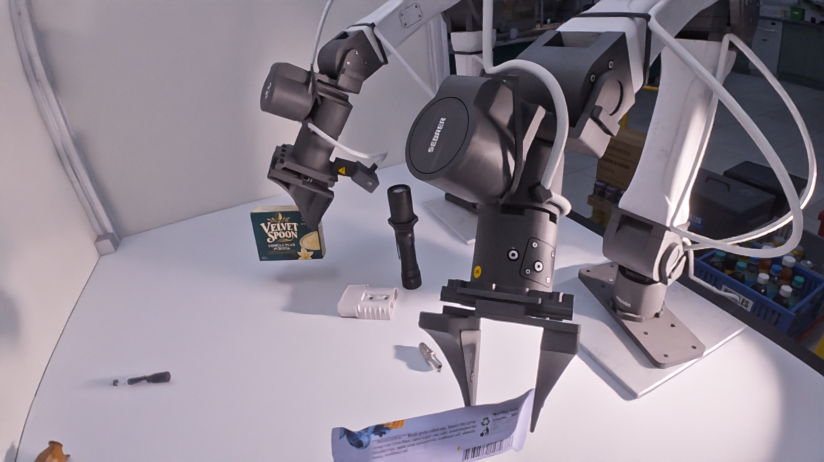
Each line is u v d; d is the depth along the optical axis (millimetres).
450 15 663
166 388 516
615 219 460
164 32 816
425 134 248
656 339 470
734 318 489
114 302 710
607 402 427
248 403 485
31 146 690
